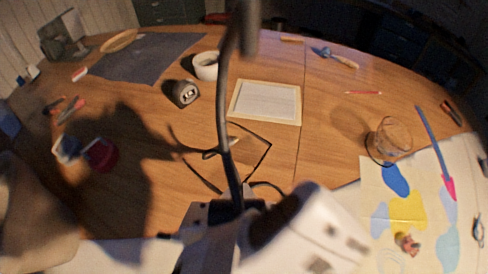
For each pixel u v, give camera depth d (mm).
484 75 802
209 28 772
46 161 360
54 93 579
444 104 435
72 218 251
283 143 391
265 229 74
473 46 920
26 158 361
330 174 341
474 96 1040
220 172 355
